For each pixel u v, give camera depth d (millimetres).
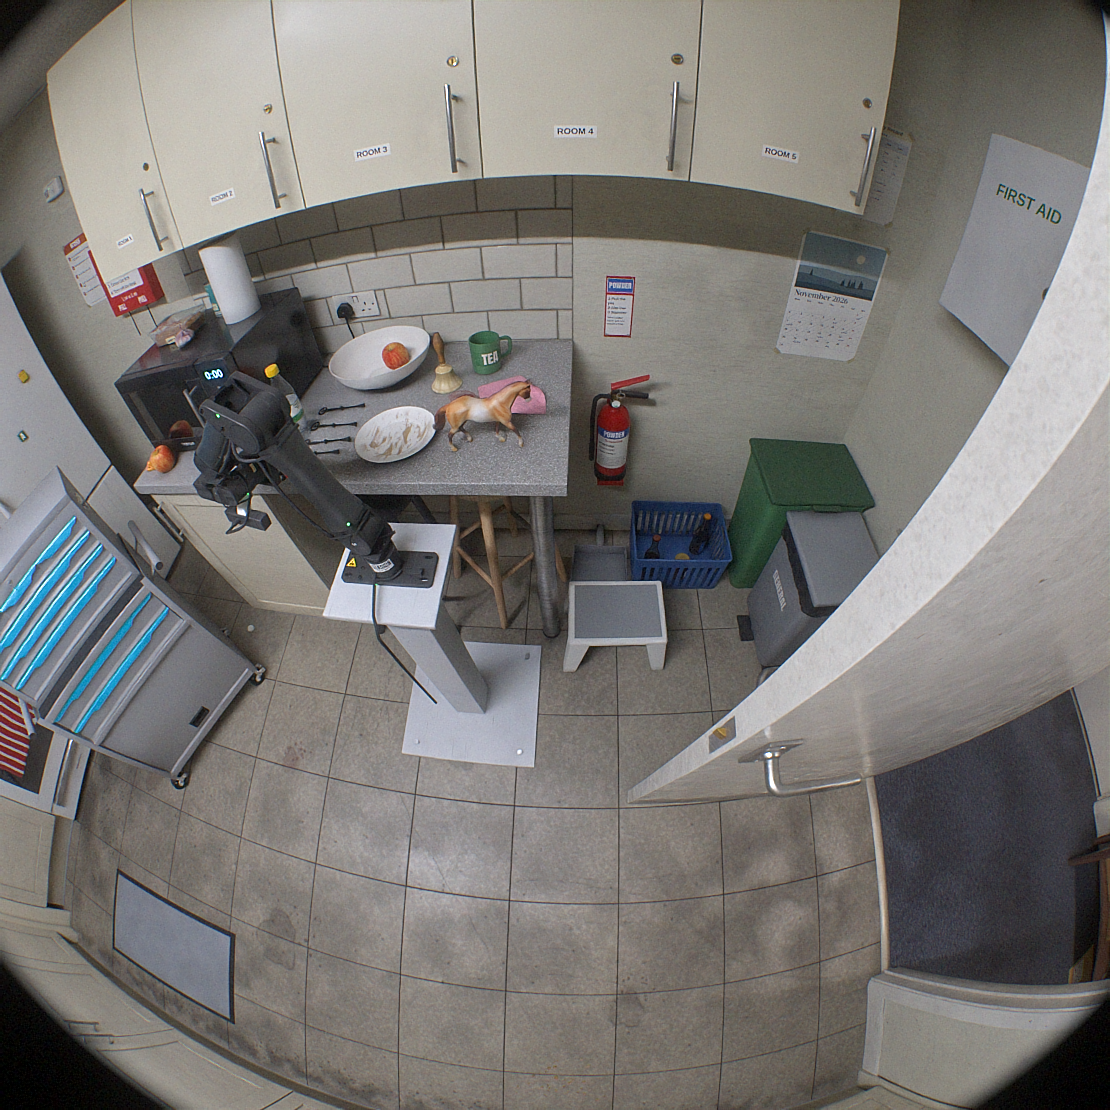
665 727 1418
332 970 784
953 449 937
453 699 1318
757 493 1462
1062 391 94
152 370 806
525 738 1388
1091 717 1055
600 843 1160
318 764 1281
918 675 267
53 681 661
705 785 775
